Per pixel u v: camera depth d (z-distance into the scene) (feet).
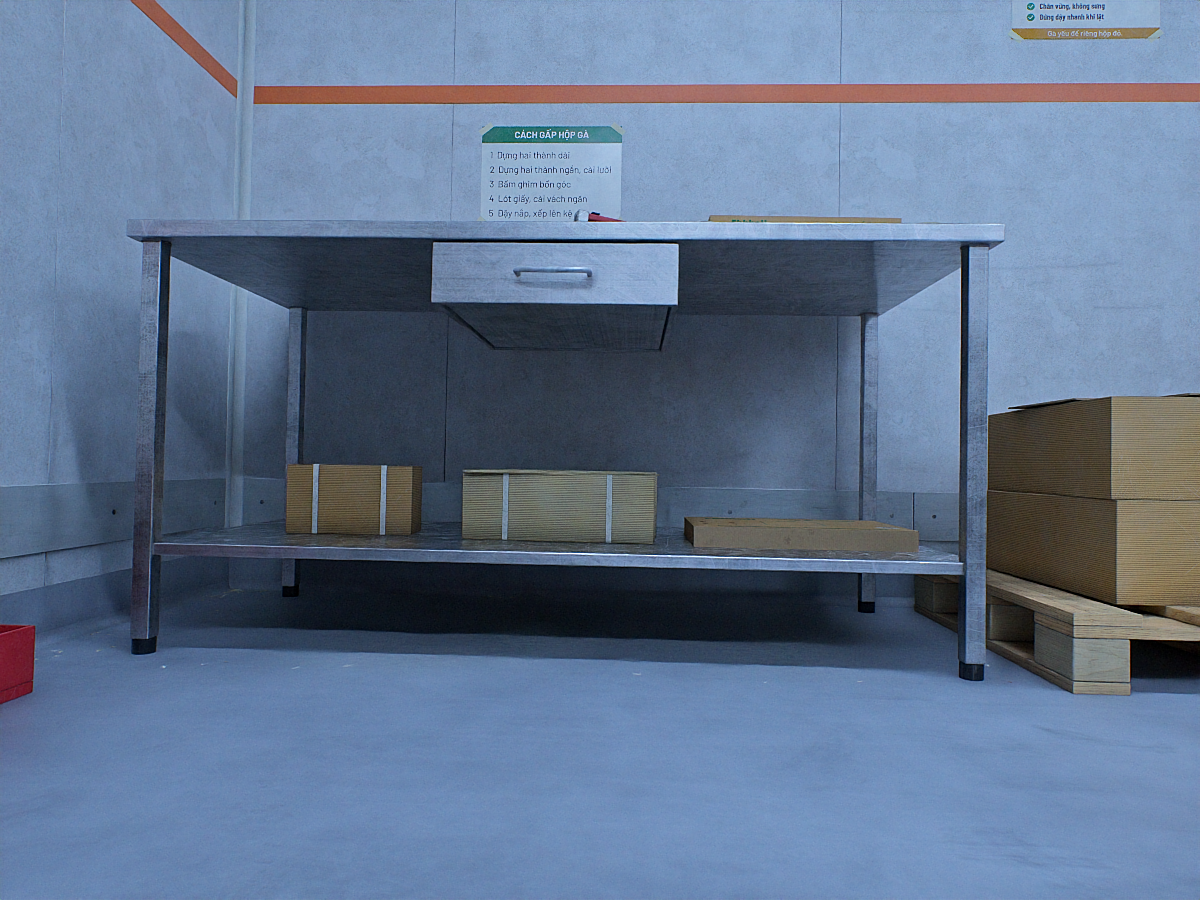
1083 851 2.712
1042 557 5.839
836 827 2.858
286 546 5.147
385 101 7.870
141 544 5.159
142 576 5.154
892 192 7.620
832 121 7.663
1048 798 3.148
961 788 3.230
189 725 3.808
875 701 4.417
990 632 5.725
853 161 7.645
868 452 7.154
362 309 7.499
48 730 3.702
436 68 7.858
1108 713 4.278
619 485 5.734
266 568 7.807
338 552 5.127
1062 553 5.577
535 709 4.157
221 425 7.654
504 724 3.910
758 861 2.601
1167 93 7.518
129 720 3.863
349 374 7.825
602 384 7.706
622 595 7.620
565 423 7.713
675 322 7.687
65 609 5.570
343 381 7.826
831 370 7.606
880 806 3.043
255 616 6.443
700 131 7.721
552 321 5.823
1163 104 7.521
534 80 7.809
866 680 4.851
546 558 5.064
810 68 7.685
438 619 6.464
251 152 7.918
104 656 5.076
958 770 3.424
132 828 2.747
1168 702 4.506
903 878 2.510
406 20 7.884
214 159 7.441
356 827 2.786
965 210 7.584
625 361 7.701
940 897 2.403
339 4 7.920
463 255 5.076
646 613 6.898
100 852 2.577
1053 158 7.557
